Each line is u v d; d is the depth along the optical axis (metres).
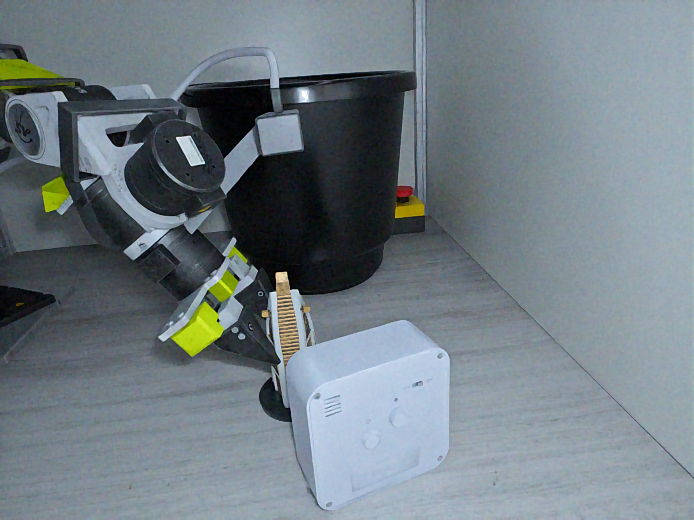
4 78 0.393
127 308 0.698
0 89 0.371
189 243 0.395
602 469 0.379
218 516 0.363
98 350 0.596
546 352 0.527
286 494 0.377
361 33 0.898
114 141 0.399
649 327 0.394
